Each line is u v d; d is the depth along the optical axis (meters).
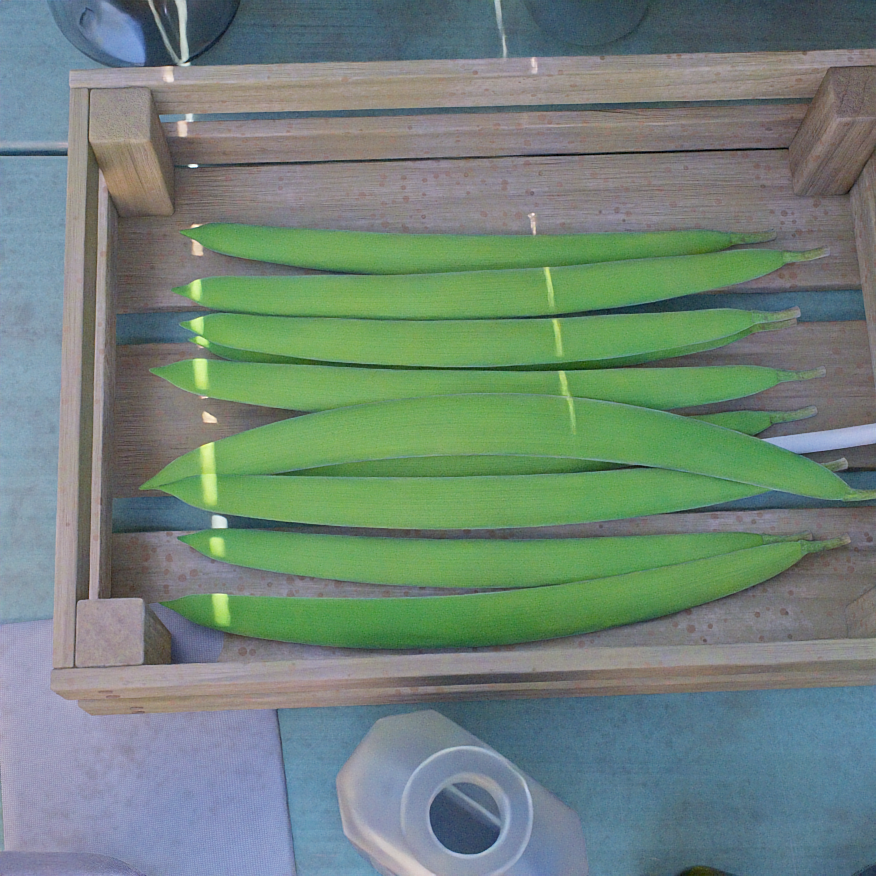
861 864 0.551
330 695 0.535
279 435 0.562
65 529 0.511
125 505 0.586
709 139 0.617
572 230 0.614
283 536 0.565
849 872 0.550
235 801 0.553
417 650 0.564
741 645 0.502
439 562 0.562
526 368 0.588
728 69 0.566
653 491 0.563
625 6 0.618
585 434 0.560
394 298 0.582
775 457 0.560
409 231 0.613
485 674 0.499
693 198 0.618
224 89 0.565
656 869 0.549
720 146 0.623
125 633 0.501
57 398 0.598
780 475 0.560
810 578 0.573
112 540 0.574
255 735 0.560
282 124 0.600
